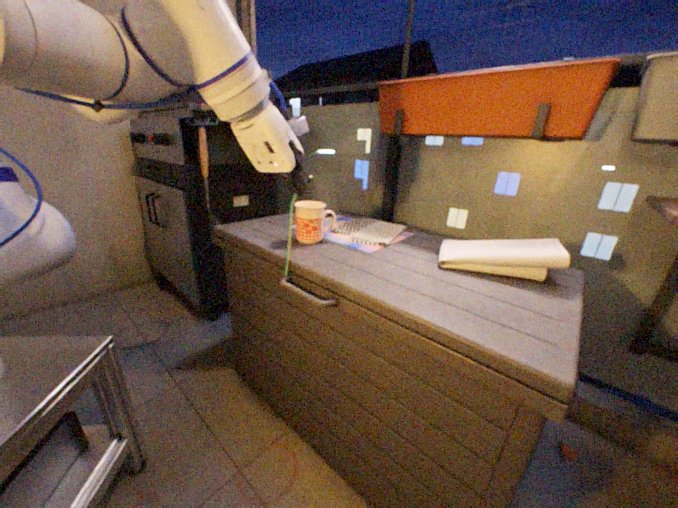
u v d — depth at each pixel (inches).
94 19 11.72
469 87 29.31
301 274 23.30
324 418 27.16
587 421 34.49
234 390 37.60
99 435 25.01
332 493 26.90
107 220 55.37
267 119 17.25
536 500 27.05
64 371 19.41
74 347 21.67
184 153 44.32
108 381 22.94
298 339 26.88
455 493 18.62
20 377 18.70
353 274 21.98
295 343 27.41
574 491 27.91
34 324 48.02
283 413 33.08
